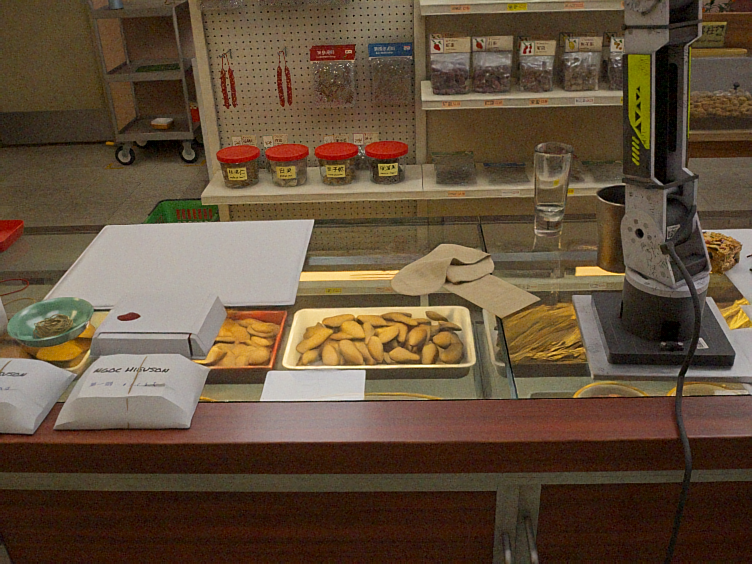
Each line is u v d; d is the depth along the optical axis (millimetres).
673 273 817
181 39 4585
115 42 4606
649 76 765
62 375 860
